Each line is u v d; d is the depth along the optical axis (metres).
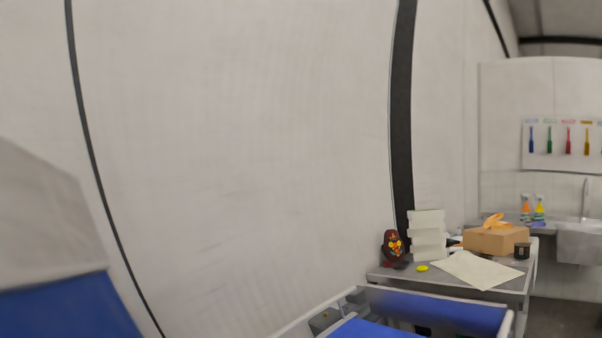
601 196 1.794
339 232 0.656
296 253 0.498
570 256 1.612
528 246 0.927
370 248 0.826
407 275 0.785
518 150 1.860
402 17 0.535
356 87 0.534
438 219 0.905
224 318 0.277
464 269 0.837
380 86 0.641
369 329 0.459
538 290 2.375
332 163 0.561
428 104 1.010
